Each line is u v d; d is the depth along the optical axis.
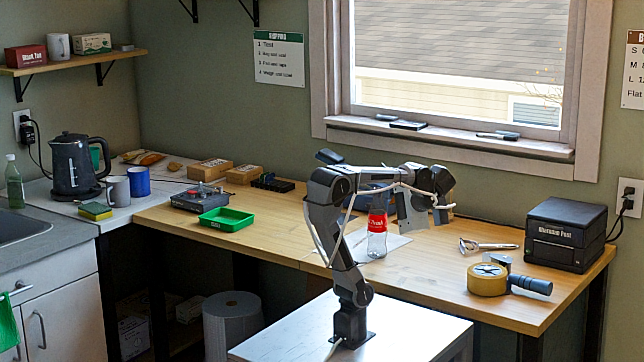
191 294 3.615
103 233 2.672
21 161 3.083
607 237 2.312
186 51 3.238
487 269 2.064
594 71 2.261
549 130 2.444
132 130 3.506
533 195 2.487
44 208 2.792
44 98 3.121
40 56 2.927
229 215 2.654
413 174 1.878
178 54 3.271
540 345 1.954
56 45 2.990
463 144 2.588
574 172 2.372
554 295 2.044
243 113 3.137
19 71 2.814
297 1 2.841
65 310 2.584
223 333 2.856
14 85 3.007
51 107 3.153
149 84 3.423
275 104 3.026
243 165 3.088
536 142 2.454
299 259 2.306
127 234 3.579
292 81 2.943
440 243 2.398
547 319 1.934
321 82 2.849
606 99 2.277
